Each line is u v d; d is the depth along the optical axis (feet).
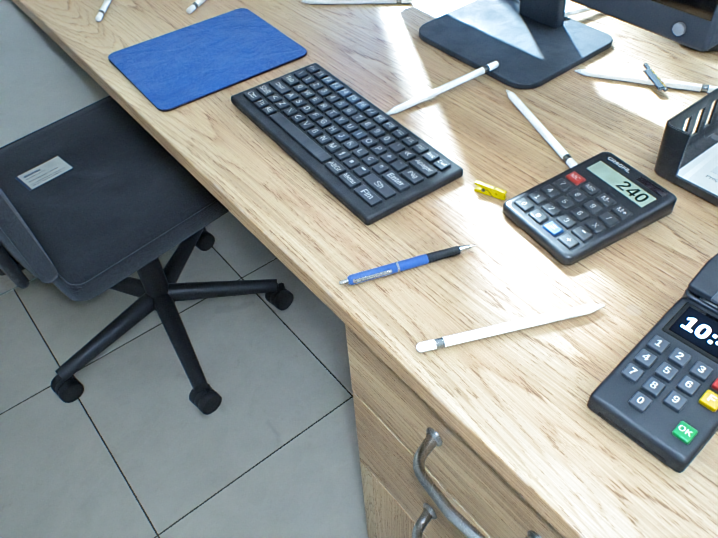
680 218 2.207
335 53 3.086
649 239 2.148
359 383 2.446
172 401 4.639
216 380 4.741
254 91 2.799
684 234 2.155
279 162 2.534
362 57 3.049
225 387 4.695
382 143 2.514
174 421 4.527
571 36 3.017
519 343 1.889
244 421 4.498
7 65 4.507
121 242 3.576
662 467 1.615
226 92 2.899
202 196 3.815
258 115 2.693
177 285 4.871
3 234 3.046
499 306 1.987
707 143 2.453
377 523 3.268
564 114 2.653
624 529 1.518
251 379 4.731
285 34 3.238
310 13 3.378
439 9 3.334
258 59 3.058
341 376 4.708
